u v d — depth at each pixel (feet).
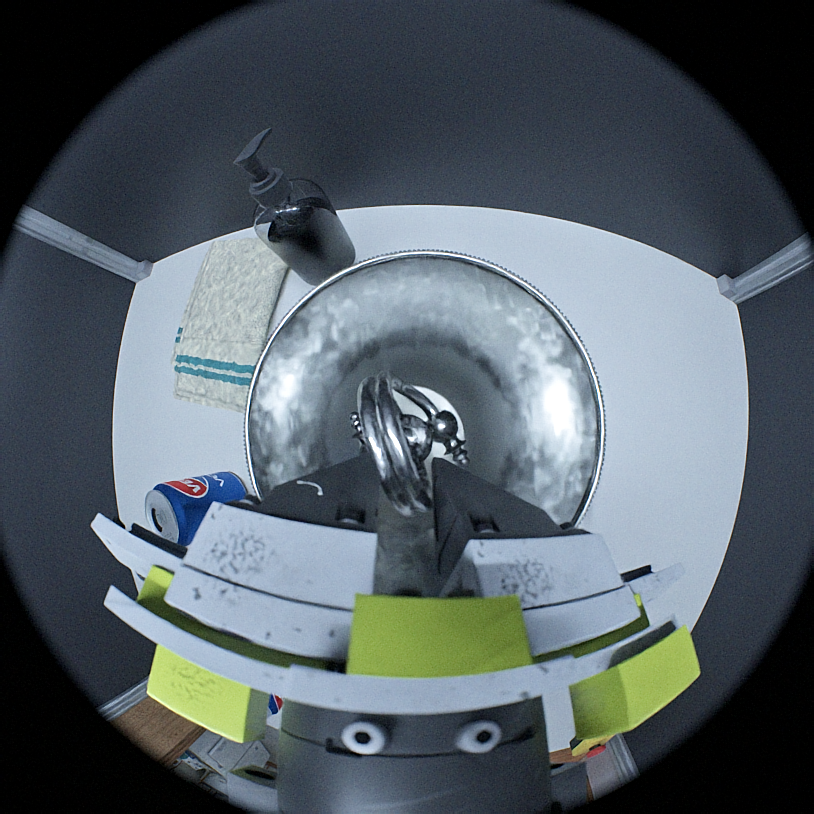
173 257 1.131
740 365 0.735
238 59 0.187
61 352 0.676
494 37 0.192
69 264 0.570
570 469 0.568
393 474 0.319
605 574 0.183
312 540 0.194
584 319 0.868
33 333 0.423
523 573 0.189
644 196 0.575
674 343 0.810
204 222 0.929
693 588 0.708
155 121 0.258
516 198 0.834
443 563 0.288
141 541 0.165
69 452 0.764
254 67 0.242
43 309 0.465
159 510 0.599
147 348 1.111
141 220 0.734
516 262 0.906
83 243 0.595
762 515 0.481
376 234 0.972
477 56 0.270
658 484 0.797
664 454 0.800
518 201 0.849
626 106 0.257
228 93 0.304
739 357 0.737
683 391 0.797
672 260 0.815
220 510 0.194
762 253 0.356
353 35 0.208
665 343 0.817
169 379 1.068
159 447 1.062
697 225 0.543
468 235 0.931
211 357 0.975
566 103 0.350
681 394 0.799
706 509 0.742
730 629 0.354
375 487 0.301
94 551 0.815
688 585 0.718
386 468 0.314
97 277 0.833
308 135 0.571
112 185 0.410
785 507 0.320
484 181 0.777
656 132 0.283
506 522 0.255
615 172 0.537
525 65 0.264
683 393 0.797
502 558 0.201
